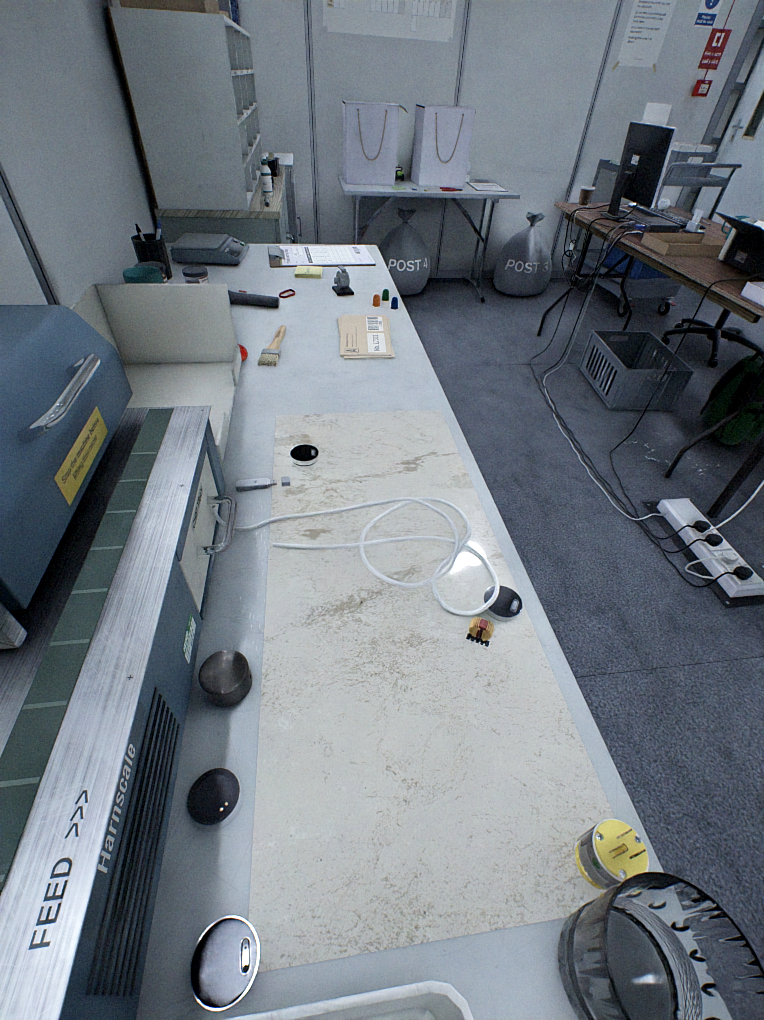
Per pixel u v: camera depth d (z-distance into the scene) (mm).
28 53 948
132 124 1517
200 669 436
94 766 273
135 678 312
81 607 350
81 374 375
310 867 353
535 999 308
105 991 247
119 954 265
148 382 772
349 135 2978
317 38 2947
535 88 3255
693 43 3201
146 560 386
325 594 537
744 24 3168
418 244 3473
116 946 264
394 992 259
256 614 515
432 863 358
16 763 271
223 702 432
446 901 342
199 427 530
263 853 358
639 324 3450
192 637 445
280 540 595
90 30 1244
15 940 218
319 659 478
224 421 650
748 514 1944
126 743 283
